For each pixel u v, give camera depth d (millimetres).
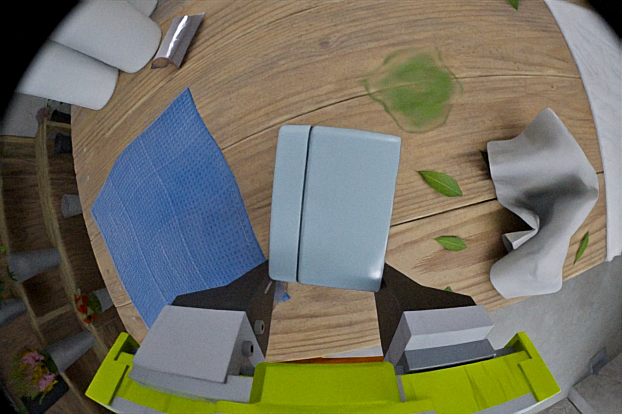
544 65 142
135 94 198
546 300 1097
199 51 180
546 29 123
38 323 598
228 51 180
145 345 56
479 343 73
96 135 217
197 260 247
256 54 180
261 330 83
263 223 228
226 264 244
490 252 212
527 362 62
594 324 1092
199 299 80
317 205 96
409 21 156
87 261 1250
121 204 240
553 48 131
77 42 82
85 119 211
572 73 135
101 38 100
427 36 159
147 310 281
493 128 178
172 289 263
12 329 496
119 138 216
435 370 66
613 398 846
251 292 87
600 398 952
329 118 195
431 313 75
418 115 185
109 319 1348
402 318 77
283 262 103
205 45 178
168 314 68
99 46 107
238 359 64
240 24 169
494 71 159
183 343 59
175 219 237
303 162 91
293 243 101
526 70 151
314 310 248
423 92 178
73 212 772
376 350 1287
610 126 140
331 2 157
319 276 104
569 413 1377
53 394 548
